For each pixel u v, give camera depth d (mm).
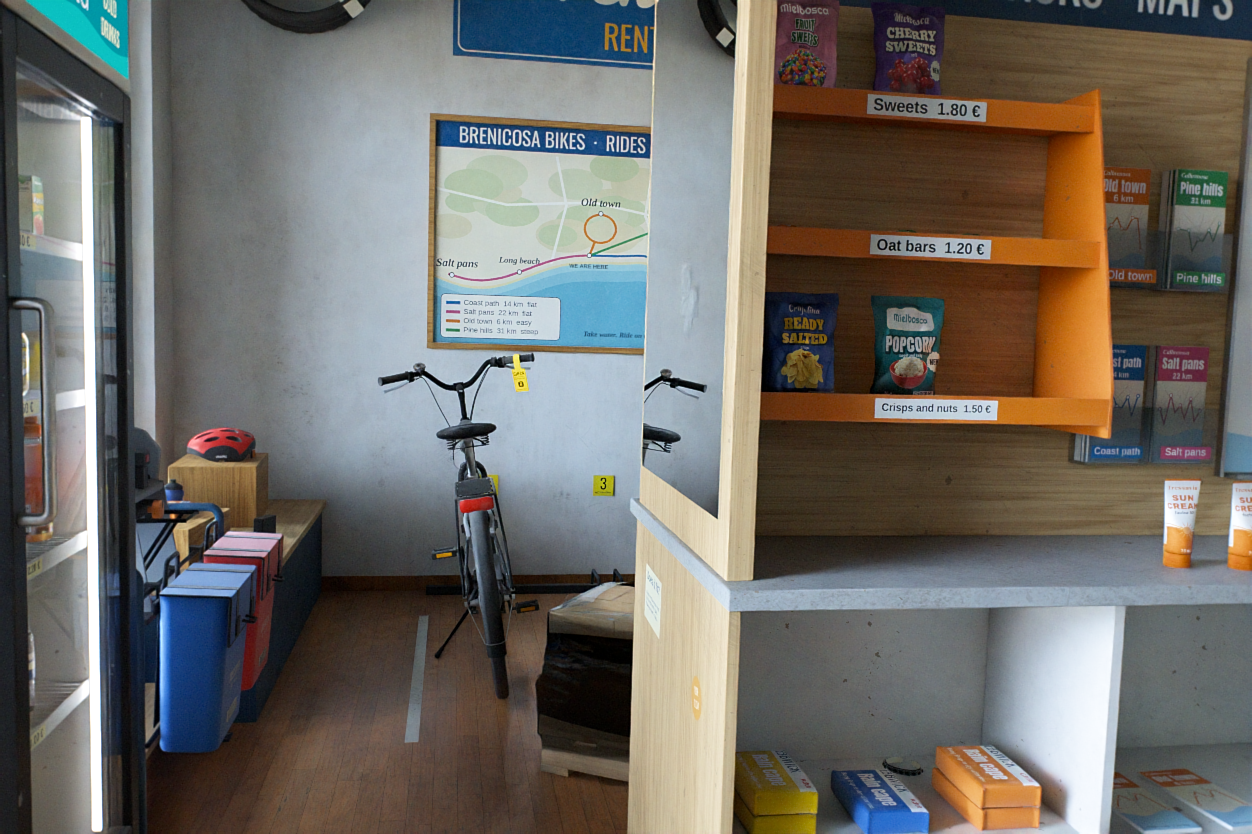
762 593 1418
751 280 1429
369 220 4697
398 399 4791
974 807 1624
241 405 4680
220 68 4536
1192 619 1973
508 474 4906
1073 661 1645
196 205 4572
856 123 1762
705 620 1576
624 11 4781
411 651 3954
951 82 1786
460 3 4660
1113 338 1880
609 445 4972
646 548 2055
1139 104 1847
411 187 4714
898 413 1588
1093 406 1640
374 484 4809
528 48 4727
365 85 4641
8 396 1505
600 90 4811
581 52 4767
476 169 4747
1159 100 1852
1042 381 1831
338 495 4787
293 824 2556
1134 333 1886
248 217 4612
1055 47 1811
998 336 1844
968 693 1911
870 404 1579
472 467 3716
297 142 4616
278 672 3610
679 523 1764
